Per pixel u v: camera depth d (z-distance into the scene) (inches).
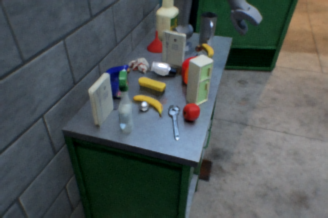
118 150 42.06
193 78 45.28
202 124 44.36
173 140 41.27
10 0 29.58
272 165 83.12
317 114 103.00
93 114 41.76
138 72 56.72
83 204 55.16
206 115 46.22
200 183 76.99
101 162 46.03
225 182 77.58
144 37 70.36
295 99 110.10
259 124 97.62
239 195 74.51
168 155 39.18
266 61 124.59
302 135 93.89
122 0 54.35
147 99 47.75
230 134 93.07
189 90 47.48
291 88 116.22
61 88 40.46
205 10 112.55
